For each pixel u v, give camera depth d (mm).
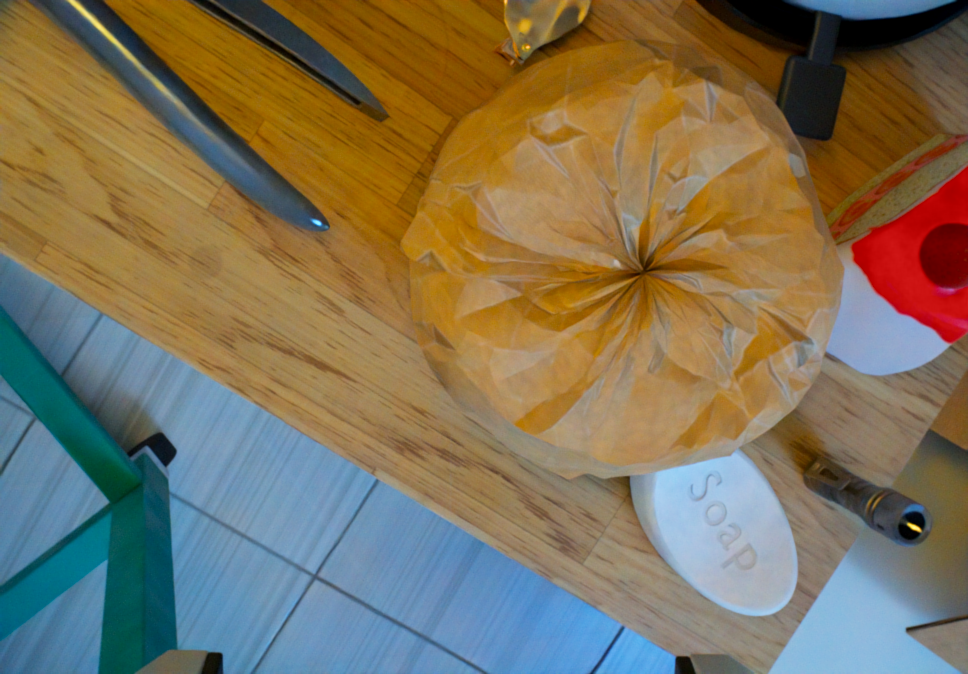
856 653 842
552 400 497
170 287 566
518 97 490
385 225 581
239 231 569
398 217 582
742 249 505
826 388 635
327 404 587
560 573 621
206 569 1517
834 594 833
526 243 488
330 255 578
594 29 587
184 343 571
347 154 573
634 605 631
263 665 1546
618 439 504
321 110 568
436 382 596
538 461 518
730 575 608
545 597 1605
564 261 493
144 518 1169
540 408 496
